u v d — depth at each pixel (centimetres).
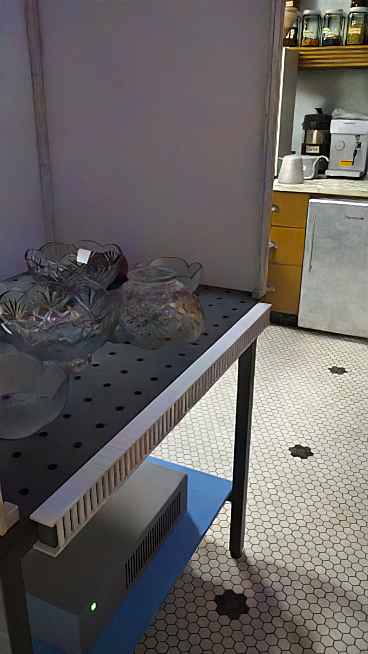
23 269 138.6
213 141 117.6
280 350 277.1
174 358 92.7
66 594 98.4
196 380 86.3
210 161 119.4
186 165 122.1
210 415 219.0
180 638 127.8
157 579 115.2
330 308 284.4
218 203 121.9
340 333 287.1
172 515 126.2
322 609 135.4
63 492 61.2
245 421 133.4
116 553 107.4
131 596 111.2
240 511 143.7
